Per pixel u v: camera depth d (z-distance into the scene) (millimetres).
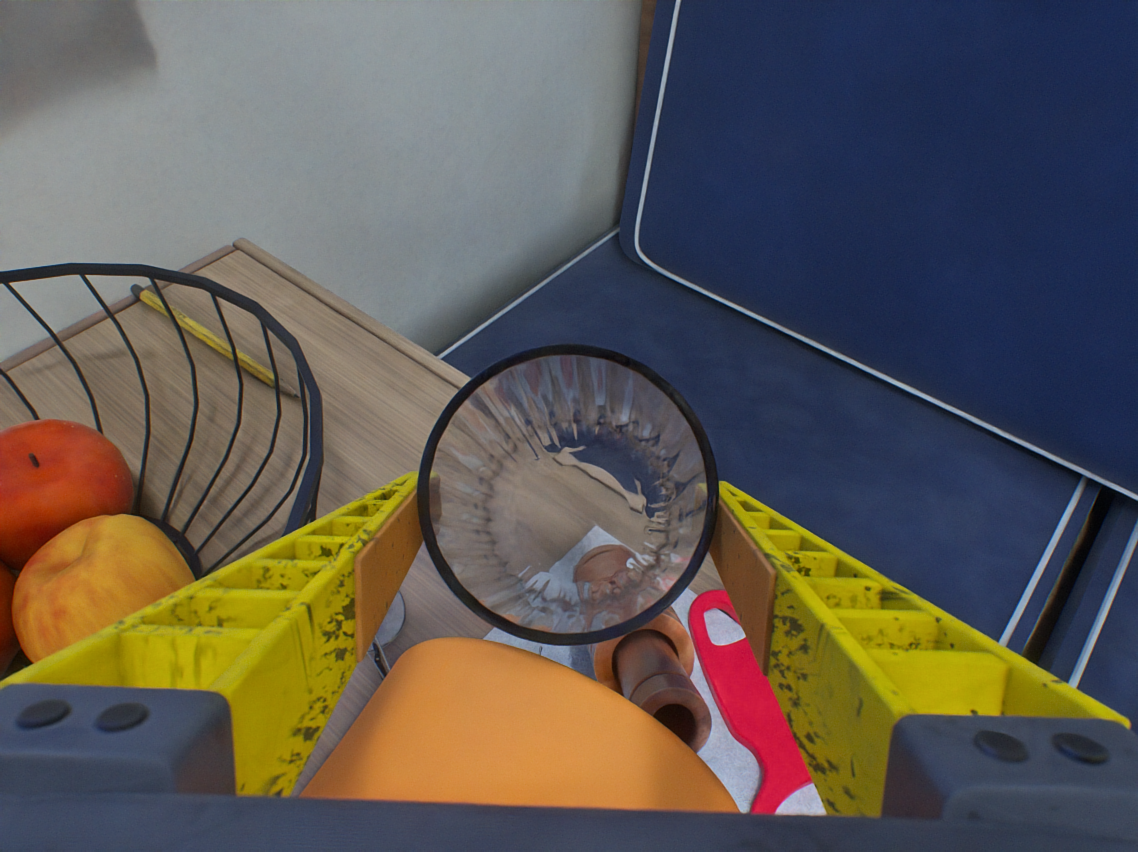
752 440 782
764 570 132
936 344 756
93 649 91
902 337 774
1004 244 681
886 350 792
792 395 820
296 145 640
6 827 58
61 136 503
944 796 70
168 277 379
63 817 59
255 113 599
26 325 543
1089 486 741
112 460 359
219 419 457
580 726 204
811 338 842
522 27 773
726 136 797
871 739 87
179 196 584
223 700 81
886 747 83
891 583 121
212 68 558
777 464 760
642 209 904
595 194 1016
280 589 122
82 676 90
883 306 774
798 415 802
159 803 61
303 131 639
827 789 101
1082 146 612
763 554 137
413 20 670
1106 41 574
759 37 732
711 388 830
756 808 302
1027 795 70
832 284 798
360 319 517
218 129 583
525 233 939
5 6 449
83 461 347
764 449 774
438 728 206
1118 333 654
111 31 497
